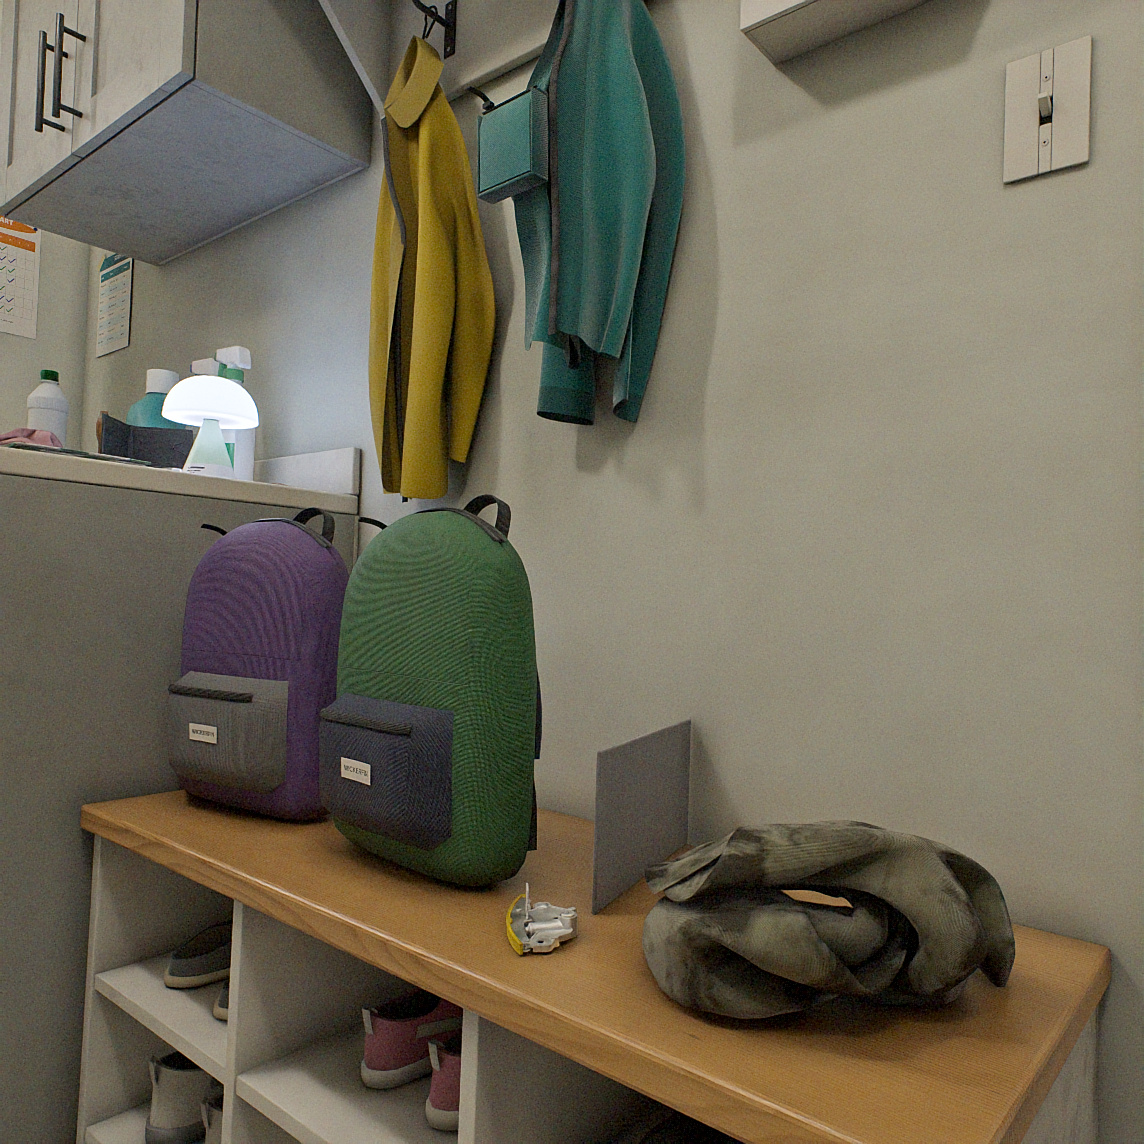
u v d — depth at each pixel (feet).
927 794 2.771
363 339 4.812
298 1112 2.668
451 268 4.046
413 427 3.962
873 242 2.973
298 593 3.387
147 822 3.362
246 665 3.468
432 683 2.716
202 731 3.448
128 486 3.826
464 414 4.069
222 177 5.040
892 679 2.859
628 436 3.603
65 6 5.000
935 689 2.771
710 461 3.344
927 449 2.823
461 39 4.299
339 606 3.462
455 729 2.655
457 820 2.646
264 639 3.431
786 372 3.157
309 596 3.384
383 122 4.072
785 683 3.101
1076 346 2.564
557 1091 2.383
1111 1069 2.426
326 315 5.053
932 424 2.817
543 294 3.388
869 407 2.953
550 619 3.830
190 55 4.069
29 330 6.966
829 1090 1.651
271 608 3.426
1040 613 2.590
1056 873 2.532
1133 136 2.500
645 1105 2.702
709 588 3.320
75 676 3.663
